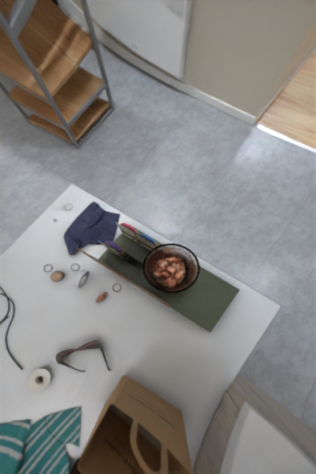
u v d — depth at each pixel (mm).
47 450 778
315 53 2072
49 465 772
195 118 1974
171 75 1988
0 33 1534
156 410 704
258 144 1901
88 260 923
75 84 1755
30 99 1723
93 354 837
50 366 829
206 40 1664
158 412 700
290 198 1777
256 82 1673
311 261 1654
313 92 2001
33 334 857
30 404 805
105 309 875
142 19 1739
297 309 1574
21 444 776
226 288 829
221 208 1765
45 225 963
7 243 1719
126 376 810
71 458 774
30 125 1976
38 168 1874
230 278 897
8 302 882
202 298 822
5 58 1506
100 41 2165
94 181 1838
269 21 1471
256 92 1721
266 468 636
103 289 893
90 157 1893
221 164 1860
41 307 880
